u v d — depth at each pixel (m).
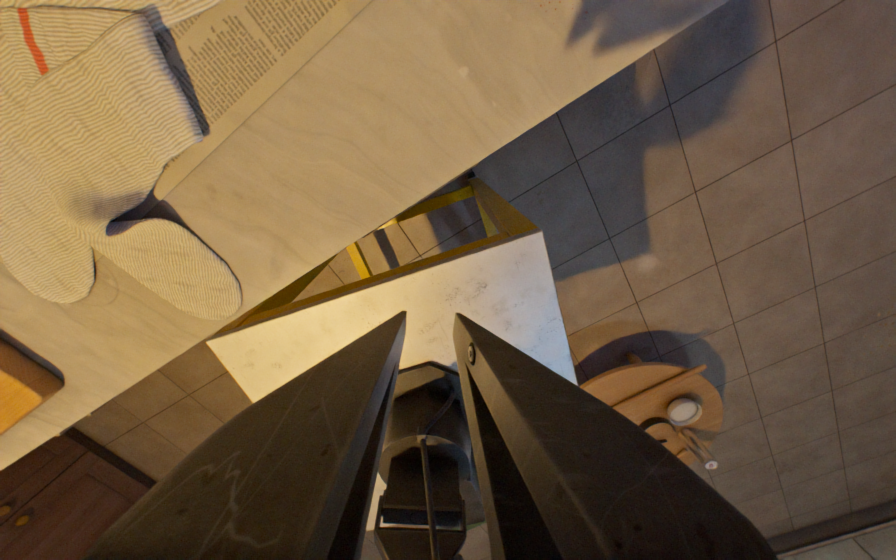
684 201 1.146
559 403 0.056
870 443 1.664
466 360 0.087
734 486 1.790
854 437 1.645
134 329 0.290
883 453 1.697
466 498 0.477
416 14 0.201
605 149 1.073
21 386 0.287
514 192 1.125
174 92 0.206
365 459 0.068
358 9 0.199
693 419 1.202
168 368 1.411
